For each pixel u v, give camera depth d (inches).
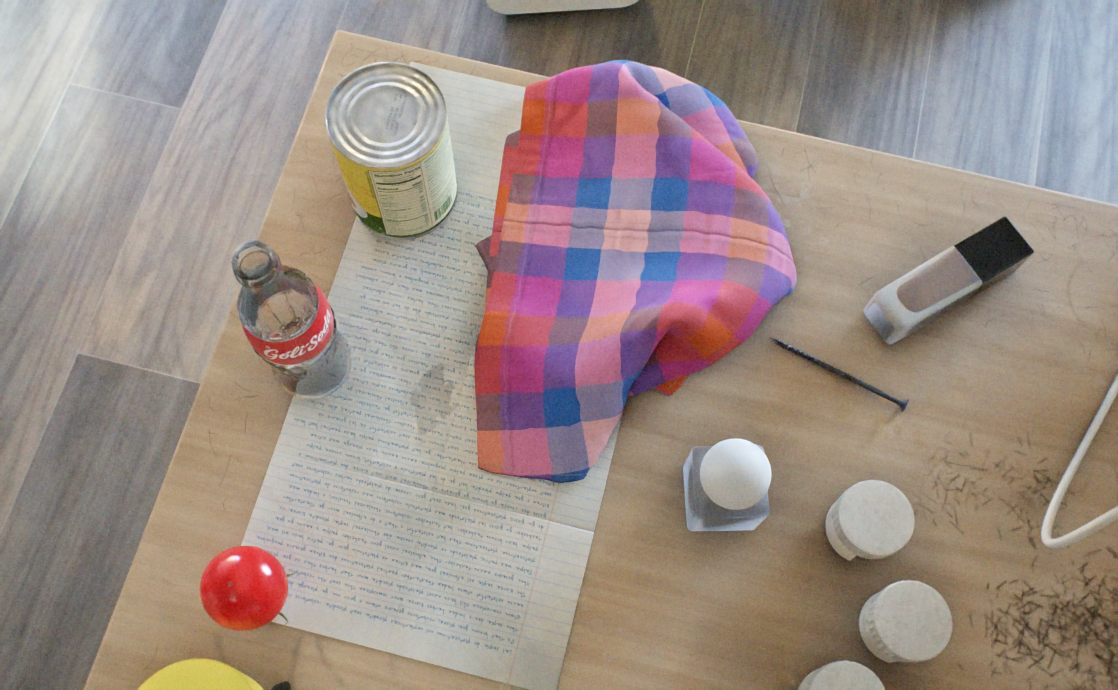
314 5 75.30
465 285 29.86
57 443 64.43
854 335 29.60
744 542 27.63
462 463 28.16
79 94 72.55
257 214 69.77
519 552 27.41
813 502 28.01
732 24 75.40
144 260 68.54
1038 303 30.02
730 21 75.49
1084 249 30.61
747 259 28.84
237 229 69.39
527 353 28.44
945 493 28.15
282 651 26.51
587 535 27.58
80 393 65.50
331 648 26.56
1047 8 76.35
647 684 26.41
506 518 27.69
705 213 29.47
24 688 59.72
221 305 67.60
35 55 73.51
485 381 28.62
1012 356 29.48
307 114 31.64
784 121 72.84
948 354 29.46
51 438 64.52
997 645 26.87
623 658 26.60
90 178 70.43
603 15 75.46
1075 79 74.39
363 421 28.49
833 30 75.39
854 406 28.91
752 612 27.04
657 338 27.35
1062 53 75.09
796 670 26.58
